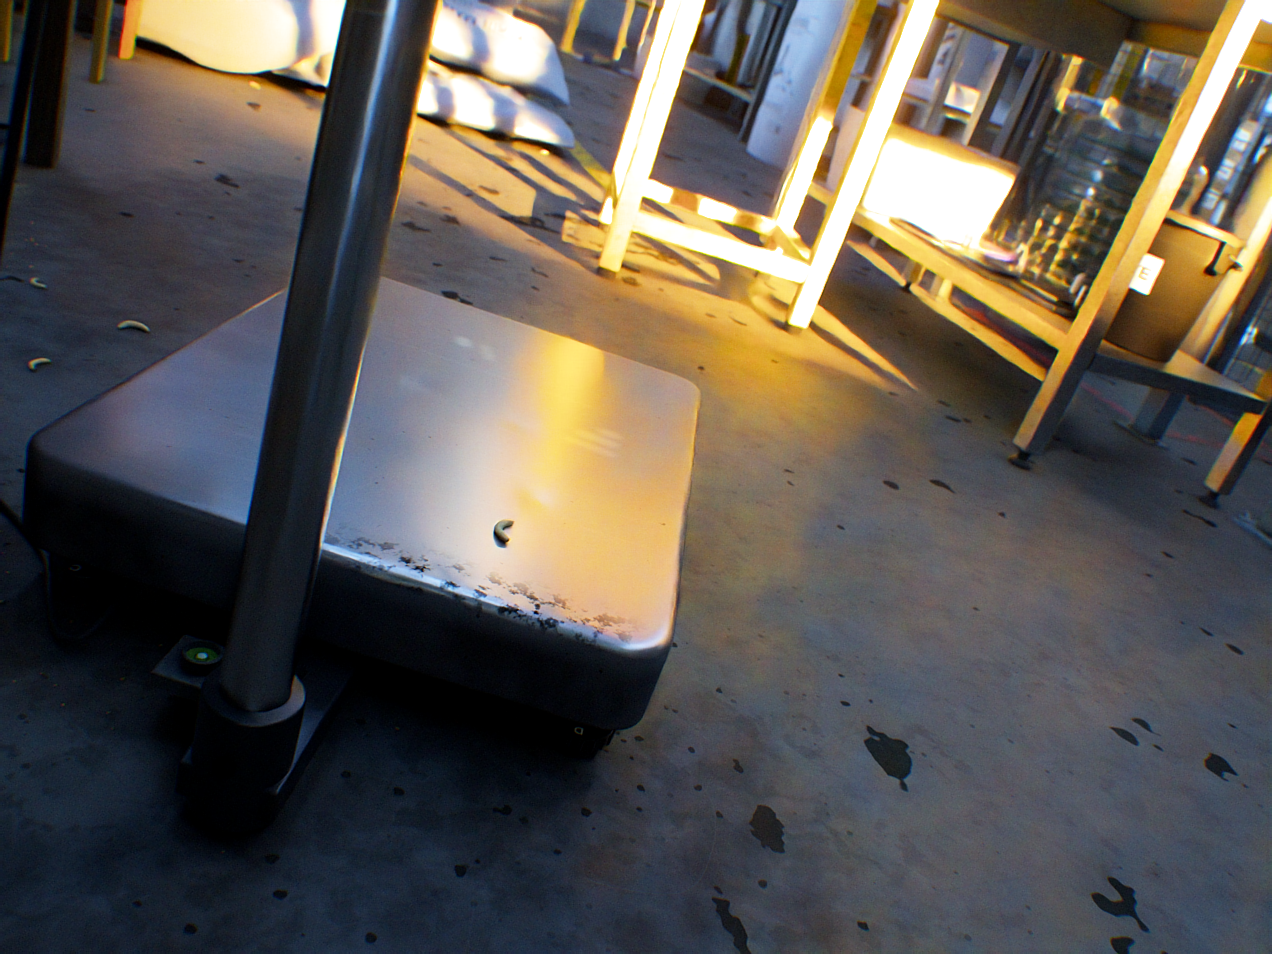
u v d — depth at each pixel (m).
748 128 5.449
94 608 0.716
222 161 1.889
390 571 0.656
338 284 0.447
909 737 0.892
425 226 1.915
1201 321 2.095
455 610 0.659
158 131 1.949
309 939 0.541
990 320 2.920
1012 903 0.739
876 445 1.586
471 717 0.739
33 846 0.533
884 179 2.391
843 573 1.143
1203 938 0.765
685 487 0.914
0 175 0.409
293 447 0.479
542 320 1.626
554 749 0.736
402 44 0.407
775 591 1.055
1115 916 0.759
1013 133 2.754
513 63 3.191
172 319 1.192
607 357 1.170
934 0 1.787
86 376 1.008
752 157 4.949
